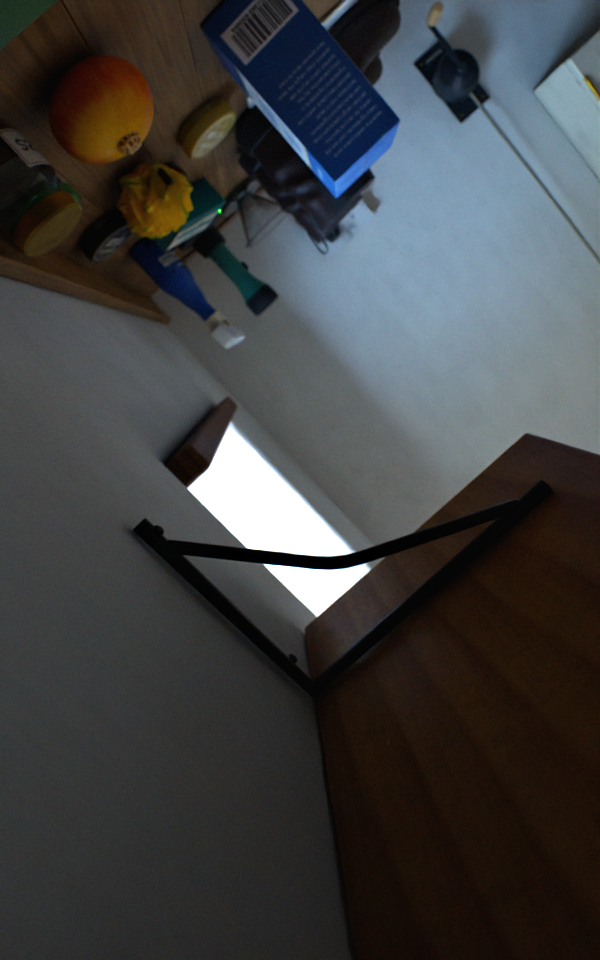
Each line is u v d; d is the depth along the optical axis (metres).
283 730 0.310
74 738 0.185
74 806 0.166
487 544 0.361
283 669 0.365
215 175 1.019
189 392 0.937
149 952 0.149
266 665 0.359
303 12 0.568
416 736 0.278
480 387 1.530
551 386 1.544
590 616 0.258
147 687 0.240
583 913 0.168
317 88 0.587
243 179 1.180
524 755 0.226
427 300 1.482
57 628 0.221
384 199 1.432
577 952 0.161
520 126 1.427
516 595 0.308
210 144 0.792
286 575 1.177
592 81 1.256
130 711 0.219
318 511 1.166
